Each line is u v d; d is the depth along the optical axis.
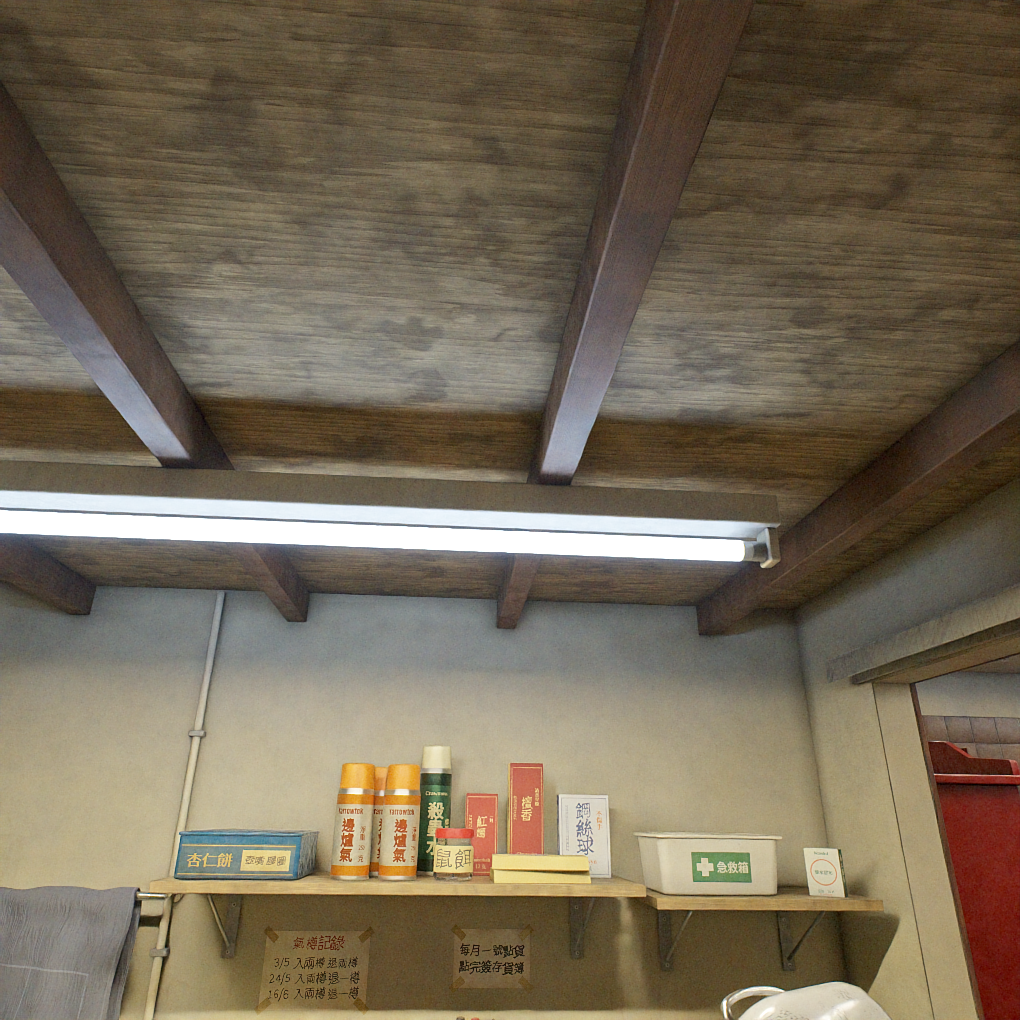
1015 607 0.976
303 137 0.544
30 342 0.788
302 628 1.636
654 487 1.110
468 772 1.543
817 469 1.046
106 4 0.457
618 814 1.533
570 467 0.895
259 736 1.540
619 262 0.564
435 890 1.221
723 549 0.935
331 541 0.906
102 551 1.421
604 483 1.100
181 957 1.375
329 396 0.881
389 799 1.316
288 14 0.461
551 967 1.414
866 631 1.432
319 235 0.636
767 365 0.808
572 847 1.408
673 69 0.418
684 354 0.791
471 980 1.394
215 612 1.617
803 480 1.080
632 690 1.638
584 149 0.551
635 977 1.419
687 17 0.391
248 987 1.365
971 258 0.651
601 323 0.634
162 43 0.479
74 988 1.268
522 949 1.421
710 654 1.684
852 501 1.062
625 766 1.572
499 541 0.917
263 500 0.898
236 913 1.405
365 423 0.941
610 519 0.932
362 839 1.281
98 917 1.311
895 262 0.657
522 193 0.590
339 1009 1.360
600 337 0.652
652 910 1.467
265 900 1.422
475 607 1.686
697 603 1.703
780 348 0.779
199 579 1.583
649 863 1.384
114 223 0.627
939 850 1.297
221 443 0.998
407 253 0.655
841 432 0.945
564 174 0.572
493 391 0.866
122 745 1.513
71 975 1.275
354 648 1.628
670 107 0.440
